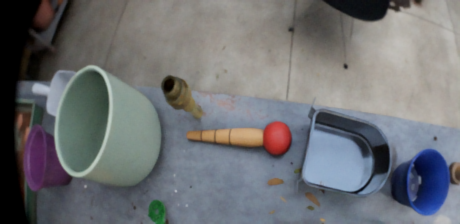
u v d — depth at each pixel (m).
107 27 1.415
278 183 0.372
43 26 1.233
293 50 1.353
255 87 1.310
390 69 1.338
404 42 1.379
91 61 1.361
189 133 0.376
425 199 0.330
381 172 0.337
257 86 1.311
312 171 0.376
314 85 1.313
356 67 1.337
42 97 0.404
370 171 0.375
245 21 1.392
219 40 1.367
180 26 1.392
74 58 1.374
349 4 0.920
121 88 0.262
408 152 0.382
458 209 0.358
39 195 0.354
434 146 0.384
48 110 0.327
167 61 1.345
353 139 0.385
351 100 1.298
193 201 0.367
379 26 1.397
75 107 0.268
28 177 0.265
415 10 1.437
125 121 0.255
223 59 1.343
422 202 0.331
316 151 0.382
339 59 1.345
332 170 0.376
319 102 1.295
